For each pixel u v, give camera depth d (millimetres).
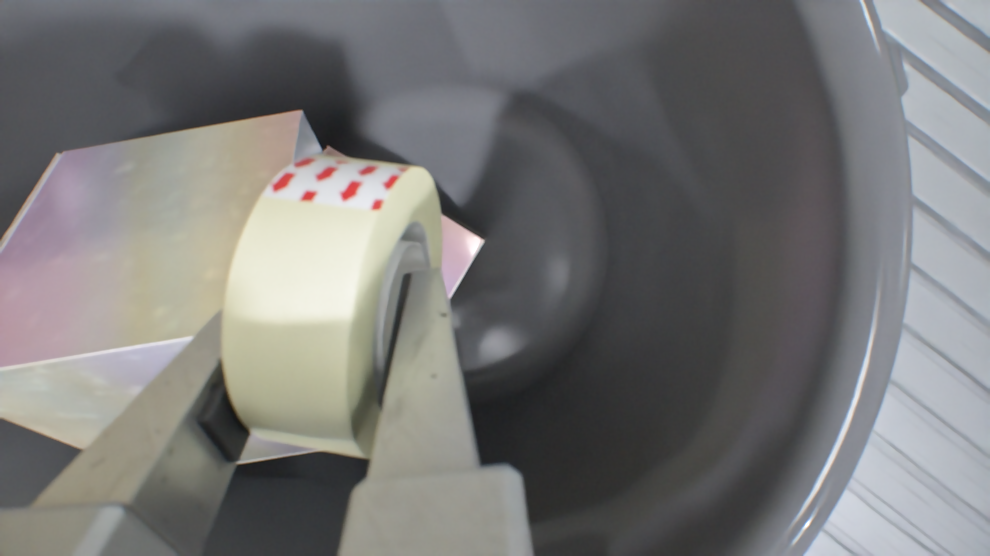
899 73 133
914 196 361
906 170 132
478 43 298
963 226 357
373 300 76
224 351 71
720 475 168
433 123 378
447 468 58
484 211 380
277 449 214
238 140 191
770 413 158
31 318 149
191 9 227
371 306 75
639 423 229
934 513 372
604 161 317
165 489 65
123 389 157
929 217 369
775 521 143
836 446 138
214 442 75
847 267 139
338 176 79
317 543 235
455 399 67
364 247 70
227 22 243
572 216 374
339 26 279
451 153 378
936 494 372
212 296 146
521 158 374
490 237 381
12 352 142
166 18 223
